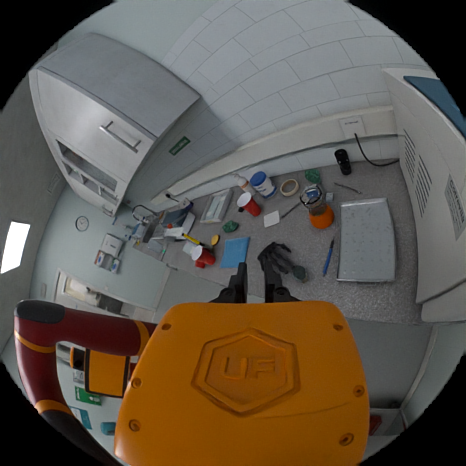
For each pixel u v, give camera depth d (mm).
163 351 56
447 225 90
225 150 799
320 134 471
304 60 255
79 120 324
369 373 572
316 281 477
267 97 447
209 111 583
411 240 282
